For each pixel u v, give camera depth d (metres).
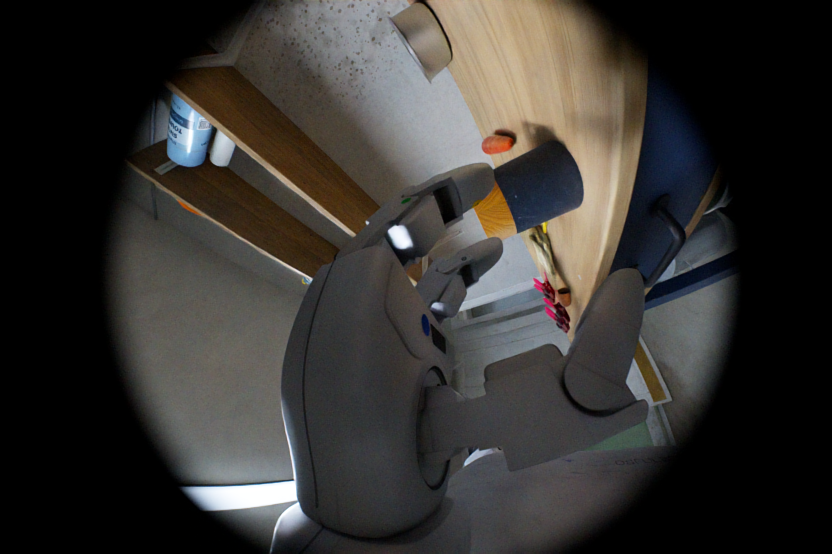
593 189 0.122
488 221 0.174
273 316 1.108
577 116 0.095
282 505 0.638
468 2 0.106
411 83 0.399
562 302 0.326
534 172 0.145
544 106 0.125
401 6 0.257
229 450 0.604
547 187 0.143
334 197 0.513
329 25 0.275
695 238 0.427
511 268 1.056
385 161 0.580
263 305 1.075
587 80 0.068
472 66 0.218
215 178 0.482
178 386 0.550
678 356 0.761
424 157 0.571
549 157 0.138
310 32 0.280
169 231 0.692
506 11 0.081
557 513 0.076
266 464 0.702
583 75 0.068
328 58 0.334
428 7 0.189
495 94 0.211
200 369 0.661
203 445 0.527
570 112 0.099
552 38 0.068
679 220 0.141
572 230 0.202
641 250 0.187
